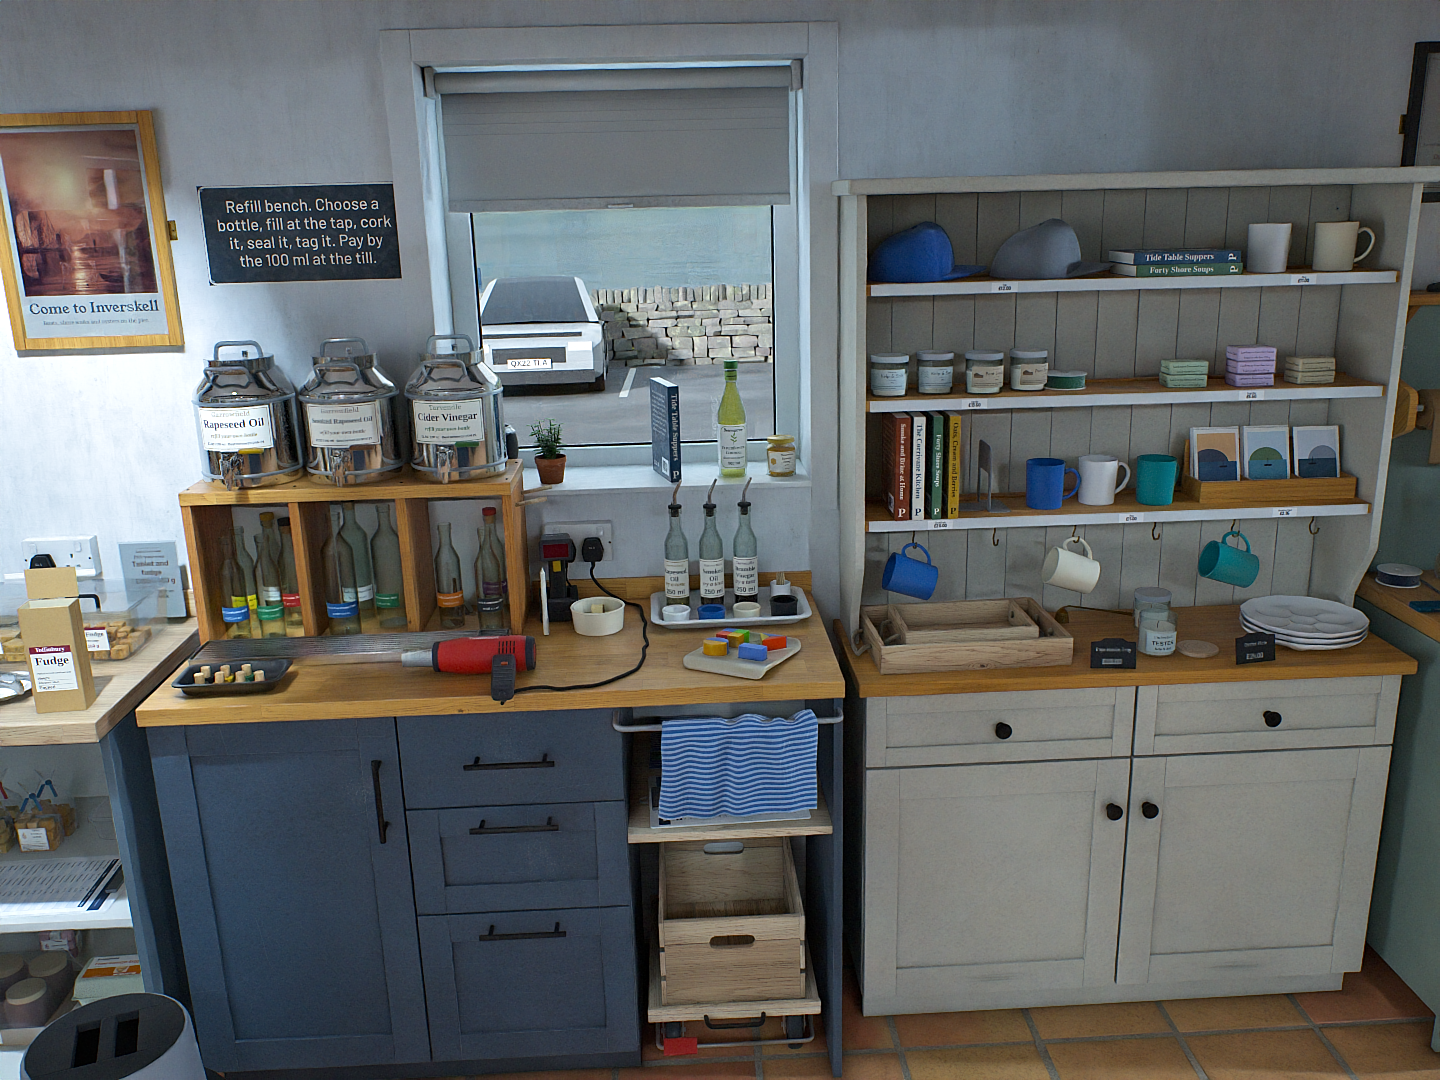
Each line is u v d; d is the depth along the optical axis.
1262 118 2.566
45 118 2.425
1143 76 2.531
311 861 2.353
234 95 2.451
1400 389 2.615
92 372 2.585
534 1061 2.574
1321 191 2.595
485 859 2.370
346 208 2.520
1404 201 2.417
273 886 2.363
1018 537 2.772
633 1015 2.474
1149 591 2.693
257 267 2.543
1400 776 2.647
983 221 2.577
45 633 2.172
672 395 2.669
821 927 2.668
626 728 2.251
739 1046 2.645
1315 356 2.547
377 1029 2.462
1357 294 2.595
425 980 2.428
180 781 2.285
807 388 2.722
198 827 2.313
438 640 2.479
